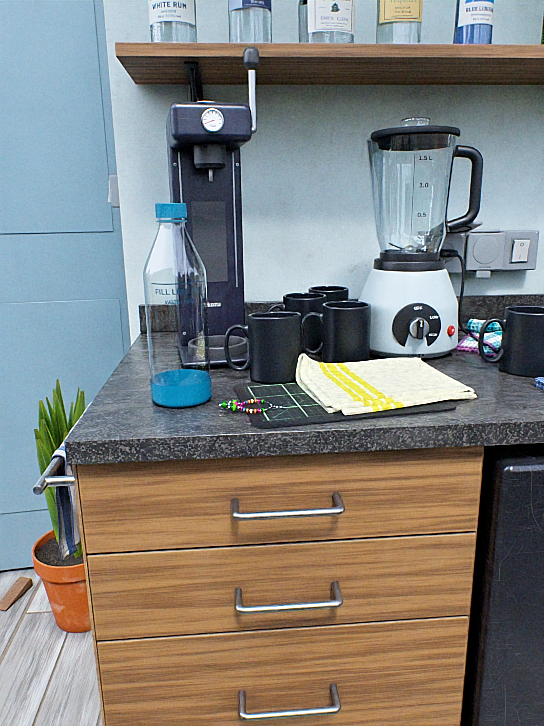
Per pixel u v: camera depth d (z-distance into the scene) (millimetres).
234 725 796
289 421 690
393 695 804
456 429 684
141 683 765
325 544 733
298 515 670
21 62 1521
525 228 1261
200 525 712
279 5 1109
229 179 976
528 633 771
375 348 976
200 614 745
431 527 739
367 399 731
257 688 782
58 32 1520
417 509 731
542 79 1131
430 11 1133
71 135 1587
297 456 698
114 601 730
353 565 744
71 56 1539
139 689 767
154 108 1138
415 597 765
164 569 724
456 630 784
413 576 756
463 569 760
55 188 1614
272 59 950
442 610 774
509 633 768
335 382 796
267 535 723
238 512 670
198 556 723
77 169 1612
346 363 879
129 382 871
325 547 734
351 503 721
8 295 1665
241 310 1037
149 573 723
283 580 742
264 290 1250
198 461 689
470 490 730
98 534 704
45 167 1596
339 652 778
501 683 789
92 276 1695
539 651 780
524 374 865
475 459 719
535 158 1224
